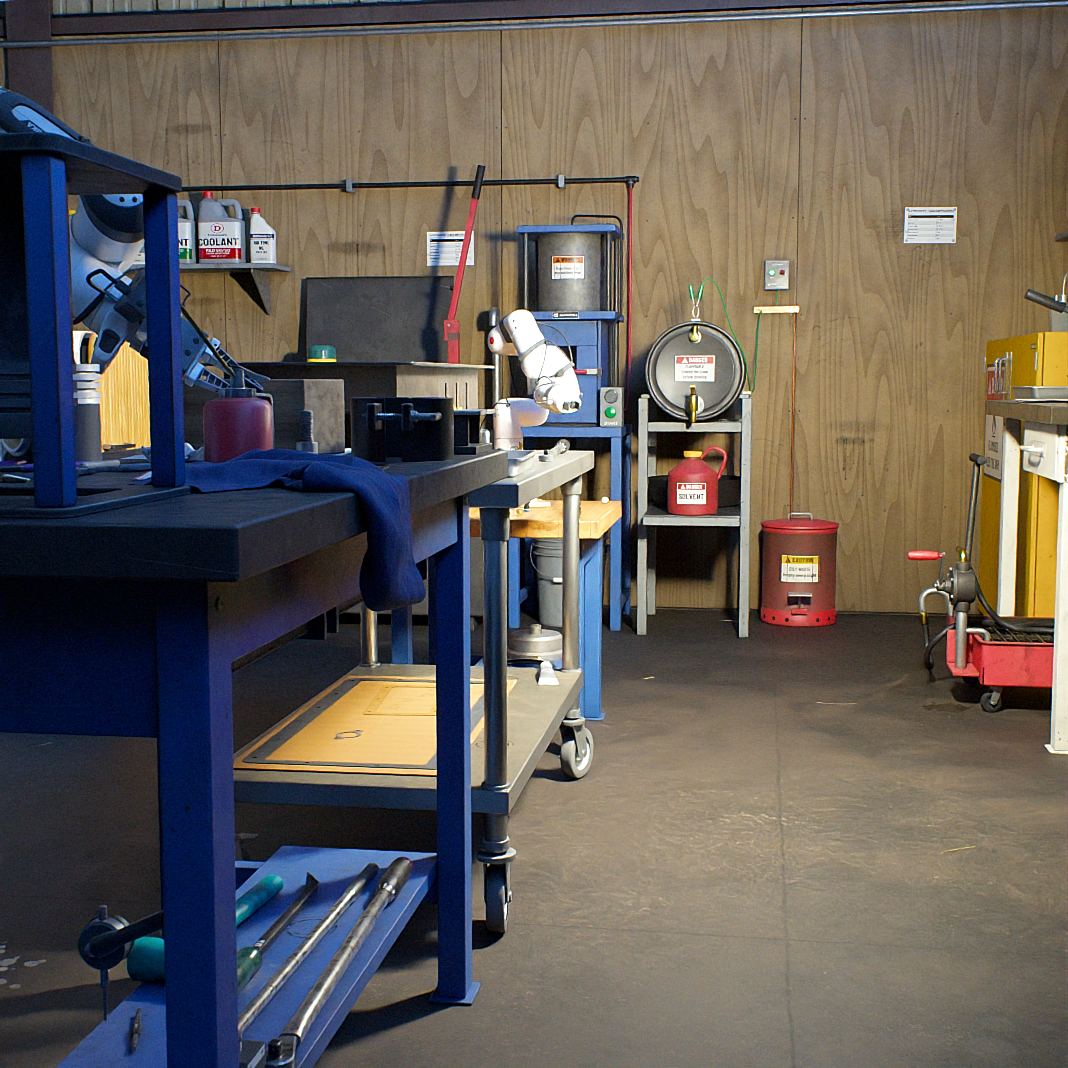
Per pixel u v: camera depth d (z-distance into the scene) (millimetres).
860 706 4298
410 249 6112
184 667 1182
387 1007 2244
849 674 4763
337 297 6104
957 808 3281
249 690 4527
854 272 5840
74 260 1917
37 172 1128
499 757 2470
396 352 6064
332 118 6107
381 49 6045
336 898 2098
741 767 3623
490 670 2454
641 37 5876
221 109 6177
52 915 2635
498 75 5981
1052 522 4737
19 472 1722
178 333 1375
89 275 1871
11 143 1122
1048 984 2333
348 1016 2213
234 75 6153
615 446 5511
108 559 1118
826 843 3032
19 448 1790
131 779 3524
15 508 1154
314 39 6084
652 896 2722
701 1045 2116
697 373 5341
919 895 2729
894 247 5807
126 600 1225
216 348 1997
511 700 3161
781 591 5690
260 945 1865
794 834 3092
